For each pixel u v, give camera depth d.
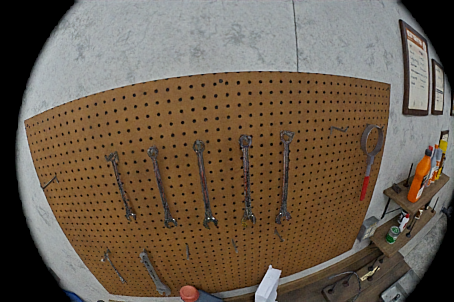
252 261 0.661
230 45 0.421
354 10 0.436
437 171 0.689
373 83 0.518
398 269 0.765
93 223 0.466
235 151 0.491
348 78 0.491
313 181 0.586
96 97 0.362
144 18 0.346
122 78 0.387
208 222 0.550
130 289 0.604
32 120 0.311
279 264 0.709
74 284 0.573
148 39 0.370
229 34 0.410
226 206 0.543
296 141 0.521
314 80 0.471
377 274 0.772
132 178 0.453
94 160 0.410
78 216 0.446
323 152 0.557
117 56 0.364
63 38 0.287
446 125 0.858
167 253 0.562
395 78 0.565
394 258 0.827
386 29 0.481
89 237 0.478
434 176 0.701
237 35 0.415
